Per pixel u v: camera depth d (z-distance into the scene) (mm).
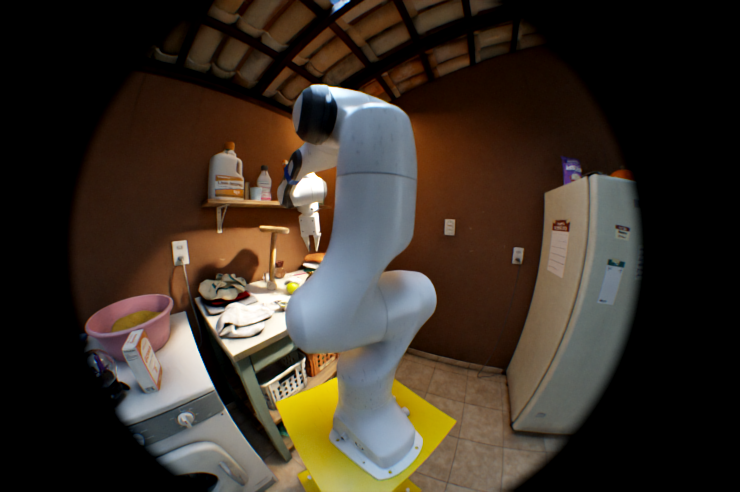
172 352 368
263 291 880
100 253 329
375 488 166
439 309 1356
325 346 202
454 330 1295
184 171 617
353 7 436
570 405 357
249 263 991
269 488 388
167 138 507
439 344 1376
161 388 236
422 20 568
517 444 470
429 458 569
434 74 1027
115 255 388
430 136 1212
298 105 215
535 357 649
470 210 1146
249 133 866
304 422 316
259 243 1040
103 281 338
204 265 761
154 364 257
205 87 603
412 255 1441
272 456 571
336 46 731
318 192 608
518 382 732
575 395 353
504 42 616
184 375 305
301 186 576
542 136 745
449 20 534
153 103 393
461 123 1060
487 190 1055
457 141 1108
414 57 865
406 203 198
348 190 198
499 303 1083
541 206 849
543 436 430
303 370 738
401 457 215
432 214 1309
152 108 398
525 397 579
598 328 334
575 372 379
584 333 377
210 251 786
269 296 823
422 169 1297
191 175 651
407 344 254
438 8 474
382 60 863
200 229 731
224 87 692
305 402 378
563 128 632
